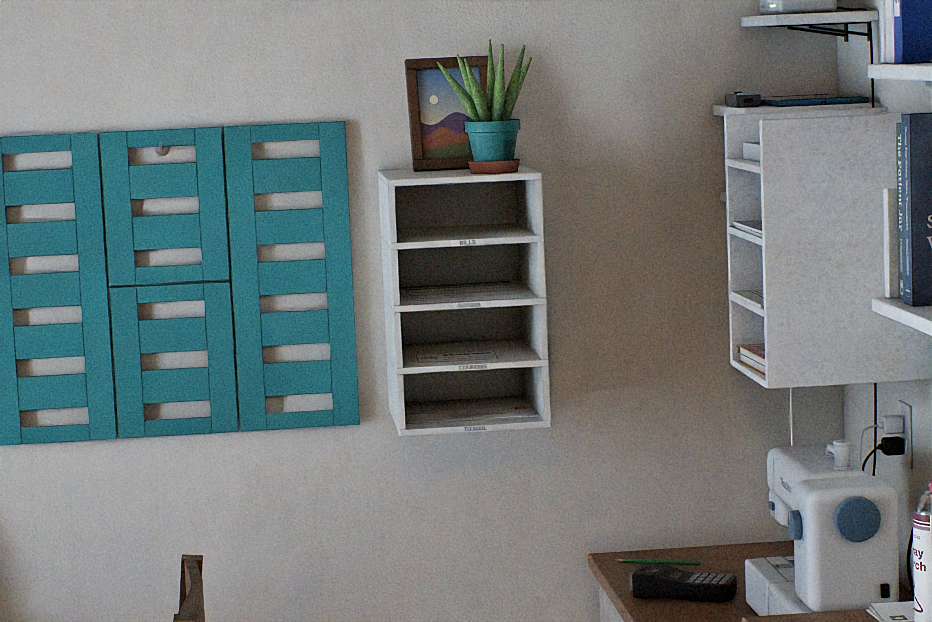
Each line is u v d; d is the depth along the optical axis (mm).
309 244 4087
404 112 4073
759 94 4136
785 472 3589
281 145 4058
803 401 4221
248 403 4090
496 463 4177
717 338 4188
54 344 4042
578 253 4140
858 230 3579
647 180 4135
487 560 4199
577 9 4081
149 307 4072
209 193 4037
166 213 4053
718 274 4172
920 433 3741
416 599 4195
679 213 4150
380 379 4133
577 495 4201
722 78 4125
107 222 4025
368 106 4065
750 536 4246
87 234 4024
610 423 4189
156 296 4050
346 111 4062
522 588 4213
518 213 4083
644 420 4195
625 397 4185
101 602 4135
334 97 4057
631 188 4134
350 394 4108
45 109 4007
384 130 4074
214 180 4035
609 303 4159
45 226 4015
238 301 4066
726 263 4171
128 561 4130
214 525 4137
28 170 4018
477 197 4099
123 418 4070
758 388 4209
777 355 3592
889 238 3120
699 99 4125
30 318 4053
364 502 4161
